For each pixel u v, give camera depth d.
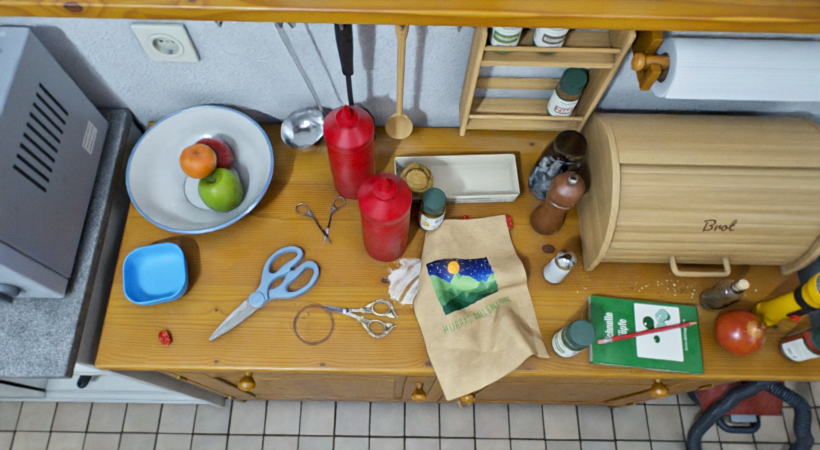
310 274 0.958
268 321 0.926
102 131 0.981
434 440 1.666
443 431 1.675
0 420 1.667
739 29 0.555
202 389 1.491
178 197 0.991
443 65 0.917
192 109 0.989
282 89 0.983
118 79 0.962
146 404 1.692
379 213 0.796
